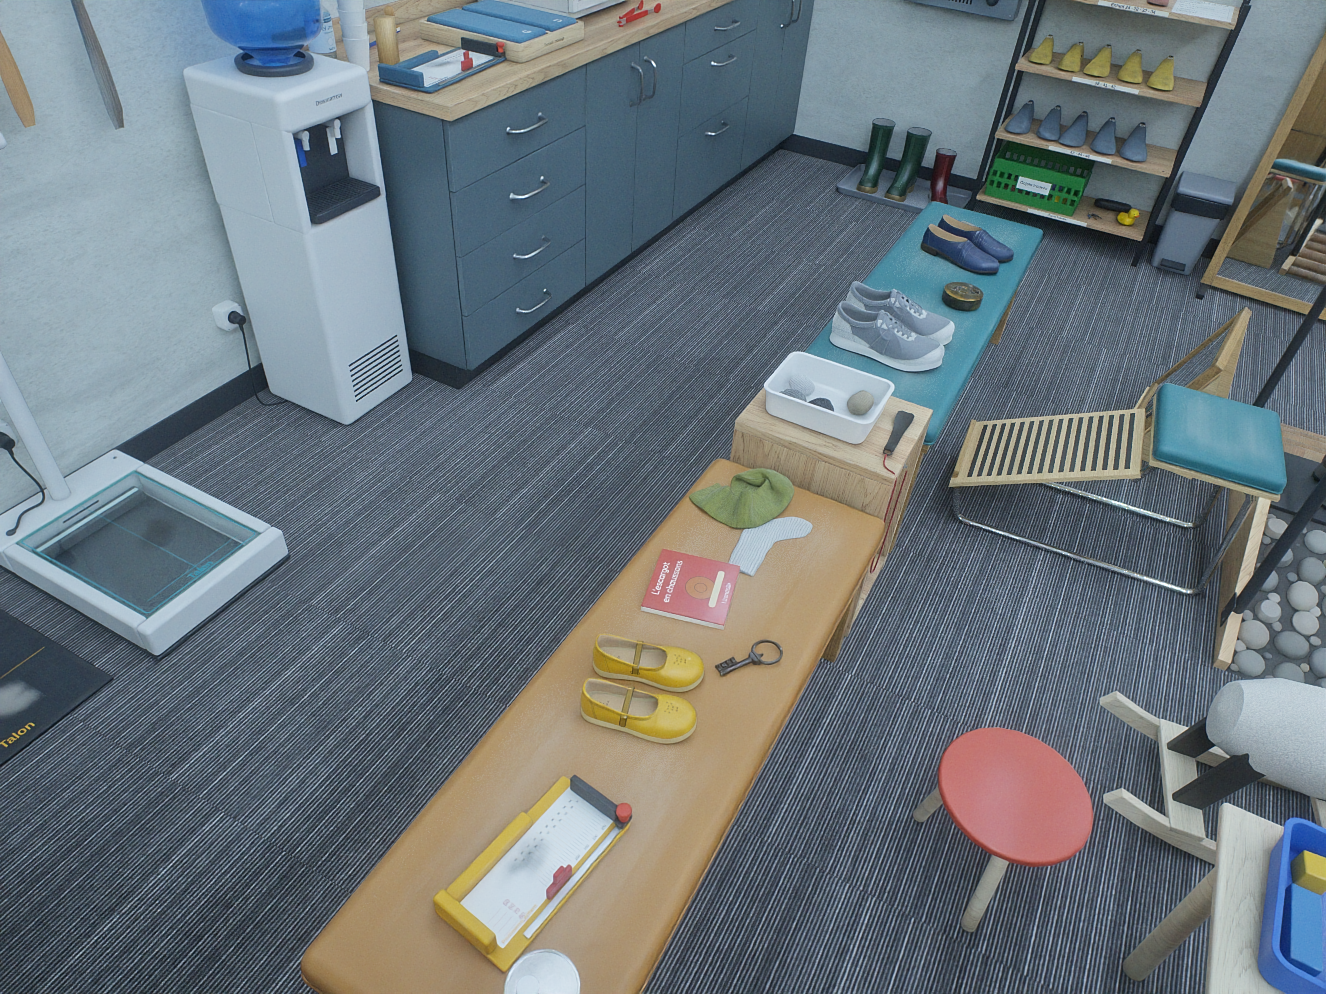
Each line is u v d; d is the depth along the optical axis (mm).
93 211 2211
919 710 2128
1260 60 3644
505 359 3117
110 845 1756
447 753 1957
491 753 1453
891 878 1814
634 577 1765
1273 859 1351
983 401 3125
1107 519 2696
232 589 2198
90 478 2374
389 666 2118
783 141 4765
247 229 2440
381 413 2841
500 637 2205
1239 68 3690
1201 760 2056
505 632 2218
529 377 3045
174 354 2560
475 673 2120
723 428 2905
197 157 2404
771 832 1871
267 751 1931
